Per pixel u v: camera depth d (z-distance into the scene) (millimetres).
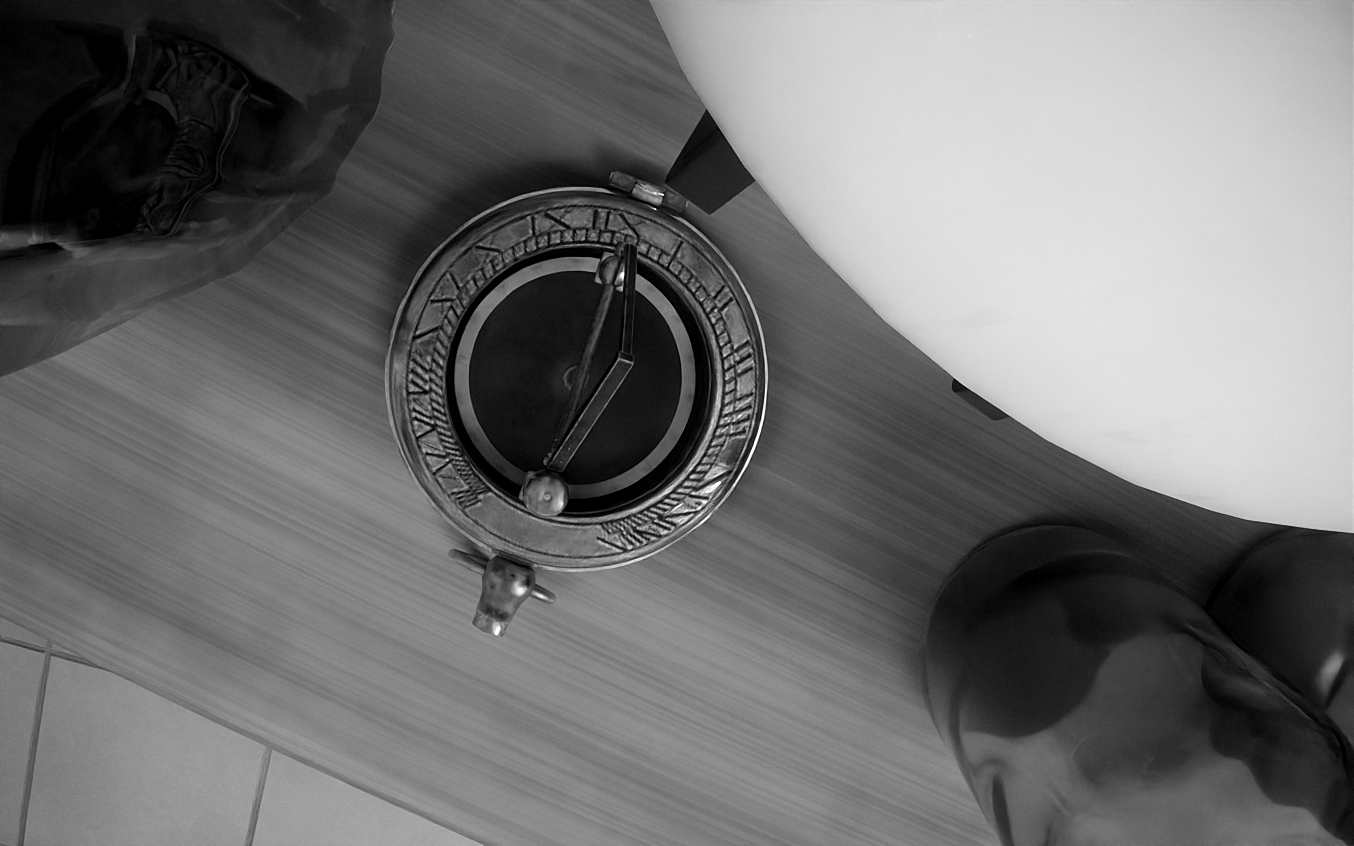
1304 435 61
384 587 200
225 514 196
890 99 59
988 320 66
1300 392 58
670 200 183
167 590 198
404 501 197
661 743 208
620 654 205
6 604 197
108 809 1161
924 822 215
